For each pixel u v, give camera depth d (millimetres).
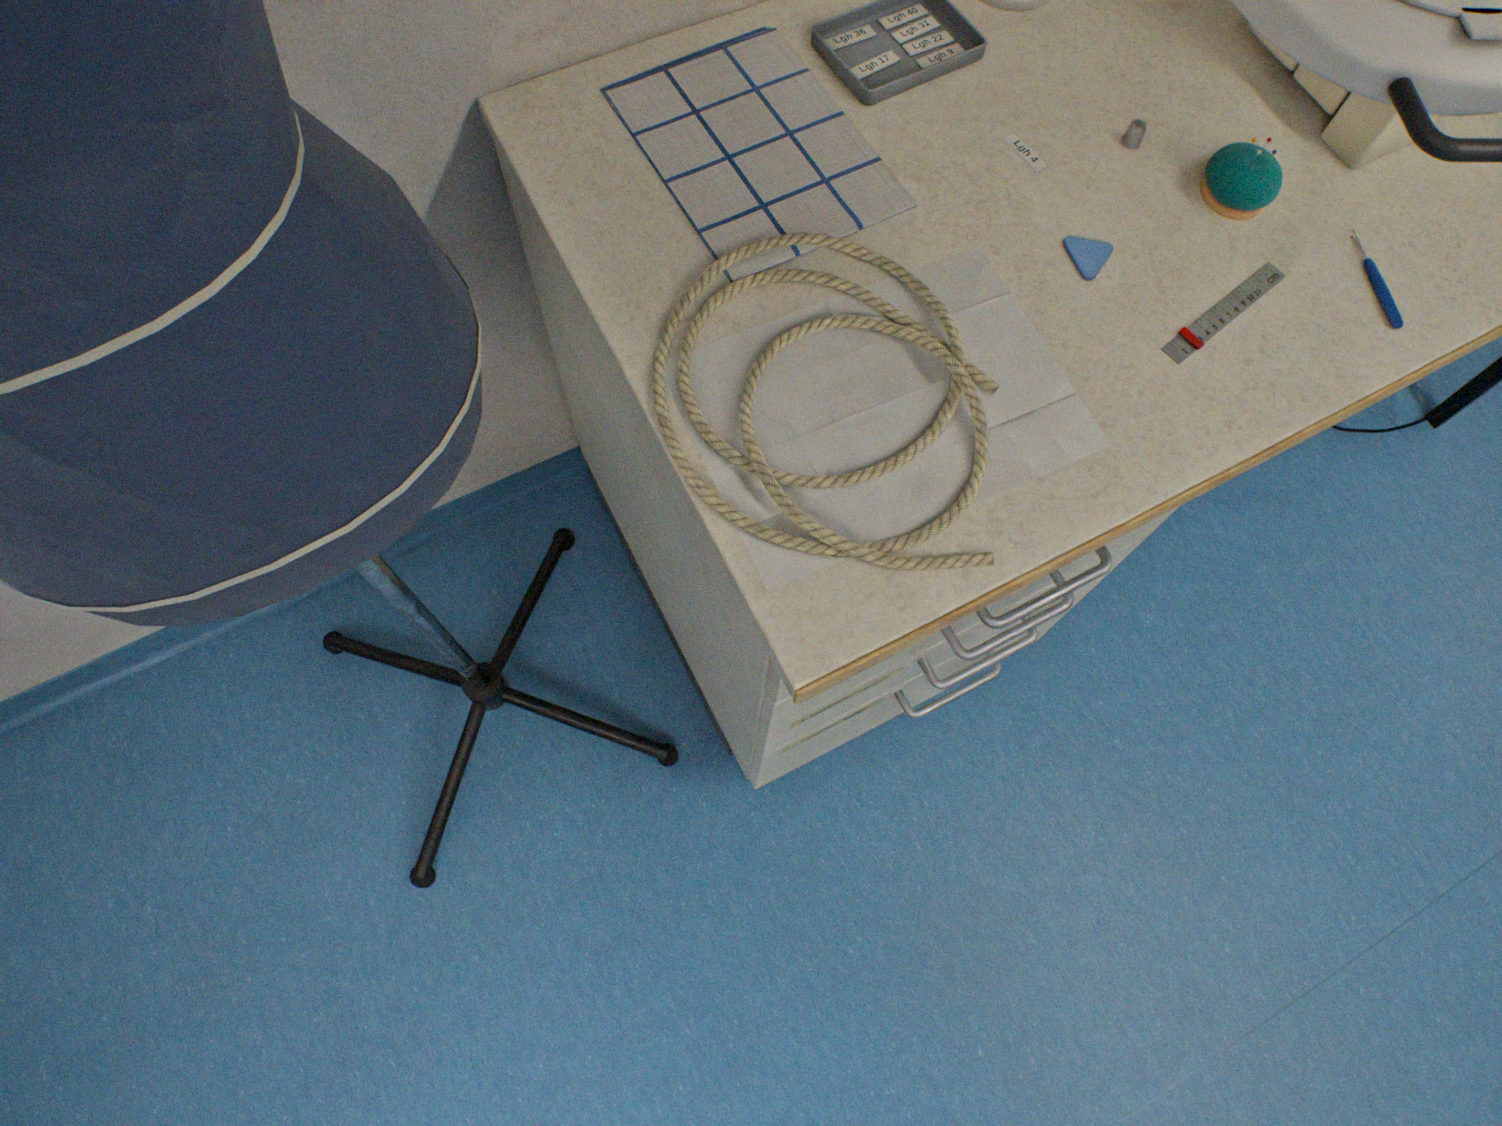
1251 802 1385
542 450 1457
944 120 863
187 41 324
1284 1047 1260
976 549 706
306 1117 1193
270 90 404
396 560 1482
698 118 846
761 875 1327
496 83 859
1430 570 1534
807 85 866
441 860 1320
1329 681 1458
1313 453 1608
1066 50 904
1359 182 857
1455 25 388
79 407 427
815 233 788
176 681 1399
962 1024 1263
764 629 678
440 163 907
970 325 779
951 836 1355
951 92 877
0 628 1177
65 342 395
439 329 569
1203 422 753
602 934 1292
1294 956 1305
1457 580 1529
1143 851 1354
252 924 1278
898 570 698
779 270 782
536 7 811
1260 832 1369
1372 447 1617
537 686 1416
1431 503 1581
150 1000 1236
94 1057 1206
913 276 783
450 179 929
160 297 407
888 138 852
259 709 1389
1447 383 1674
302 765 1361
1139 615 1488
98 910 1275
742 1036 1250
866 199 817
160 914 1277
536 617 1456
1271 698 1445
